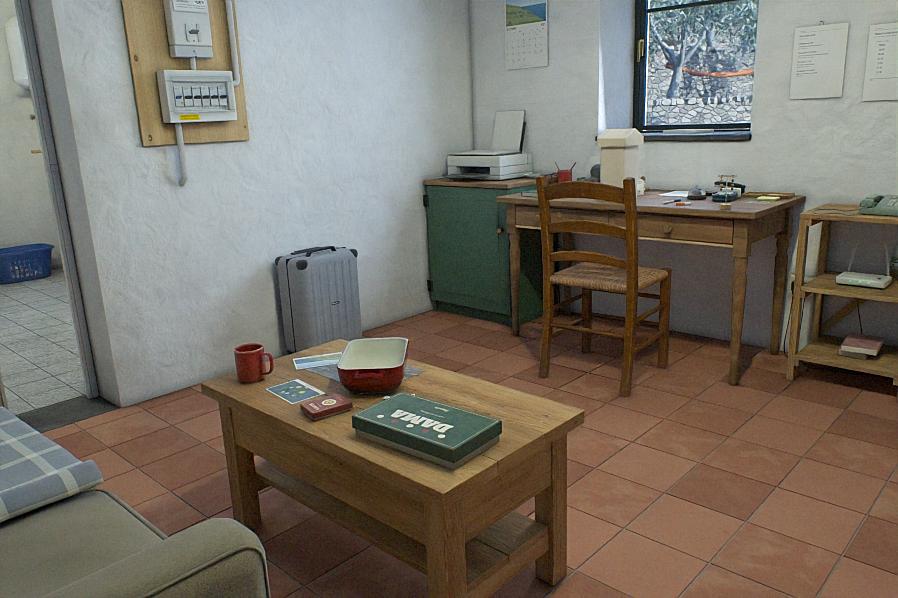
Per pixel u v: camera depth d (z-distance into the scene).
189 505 2.230
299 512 2.158
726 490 2.181
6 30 5.447
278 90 3.354
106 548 1.253
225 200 3.237
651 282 2.972
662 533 1.975
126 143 2.877
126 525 1.336
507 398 1.784
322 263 3.379
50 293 5.231
